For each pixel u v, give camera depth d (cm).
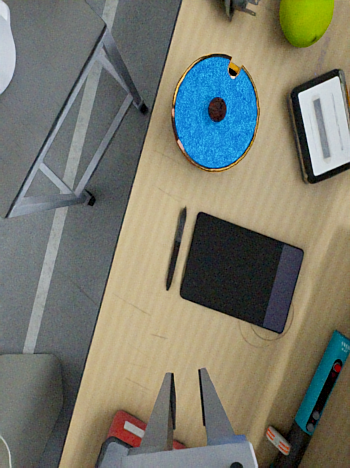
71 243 136.3
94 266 137.1
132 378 50.4
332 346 46.5
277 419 50.3
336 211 46.2
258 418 50.4
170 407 21.6
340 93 41.9
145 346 49.7
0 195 67.4
